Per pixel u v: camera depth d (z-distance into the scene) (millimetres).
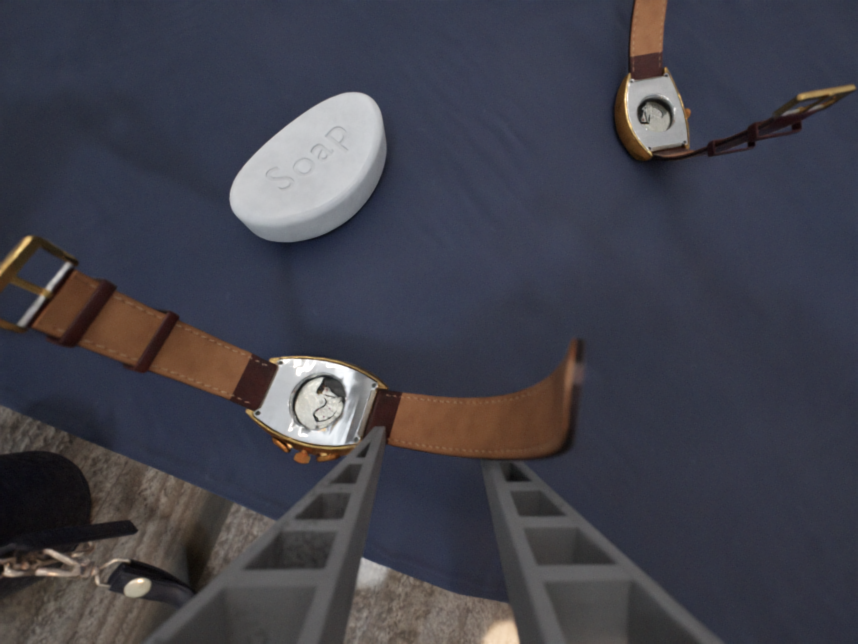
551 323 201
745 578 177
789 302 206
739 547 180
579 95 231
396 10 242
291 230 186
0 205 210
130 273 203
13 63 229
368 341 198
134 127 222
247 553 71
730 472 187
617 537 178
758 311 204
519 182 218
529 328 200
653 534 180
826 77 236
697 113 230
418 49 236
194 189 214
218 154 219
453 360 196
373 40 237
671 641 59
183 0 241
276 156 189
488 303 203
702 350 199
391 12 241
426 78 232
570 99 230
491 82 232
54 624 170
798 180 221
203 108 225
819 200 219
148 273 203
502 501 88
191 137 221
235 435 187
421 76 232
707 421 192
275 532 77
